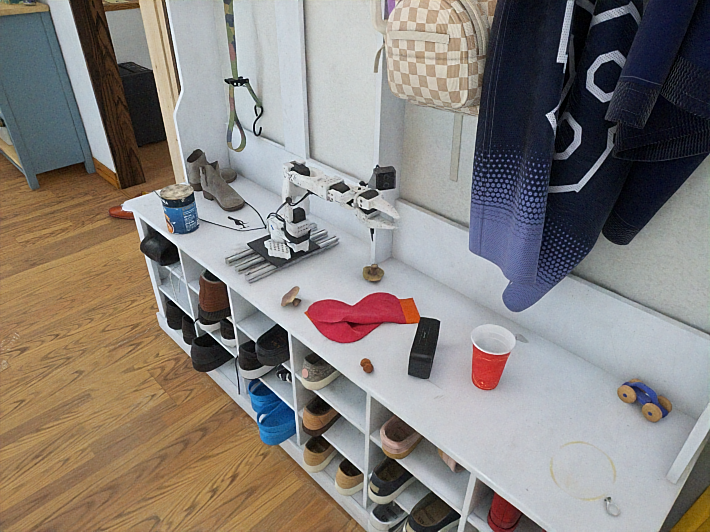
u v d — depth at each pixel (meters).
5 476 1.373
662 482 0.818
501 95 0.760
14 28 2.423
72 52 2.495
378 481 1.076
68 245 2.314
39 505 1.308
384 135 1.124
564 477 0.823
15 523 1.269
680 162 0.726
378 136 1.116
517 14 0.706
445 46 0.753
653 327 0.909
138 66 3.216
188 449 1.449
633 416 0.925
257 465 1.410
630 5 0.680
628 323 0.940
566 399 0.956
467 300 1.196
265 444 1.466
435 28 0.752
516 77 0.748
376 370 1.010
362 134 1.282
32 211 2.567
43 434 1.484
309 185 1.088
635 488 0.809
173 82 2.287
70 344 1.791
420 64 0.797
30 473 1.382
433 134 1.123
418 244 1.254
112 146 2.642
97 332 1.843
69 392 1.614
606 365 1.009
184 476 1.380
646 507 0.783
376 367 1.017
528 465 0.840
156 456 1.429
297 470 1.399
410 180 1.227
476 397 0.957
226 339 1.468
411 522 1.010
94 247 2.303
